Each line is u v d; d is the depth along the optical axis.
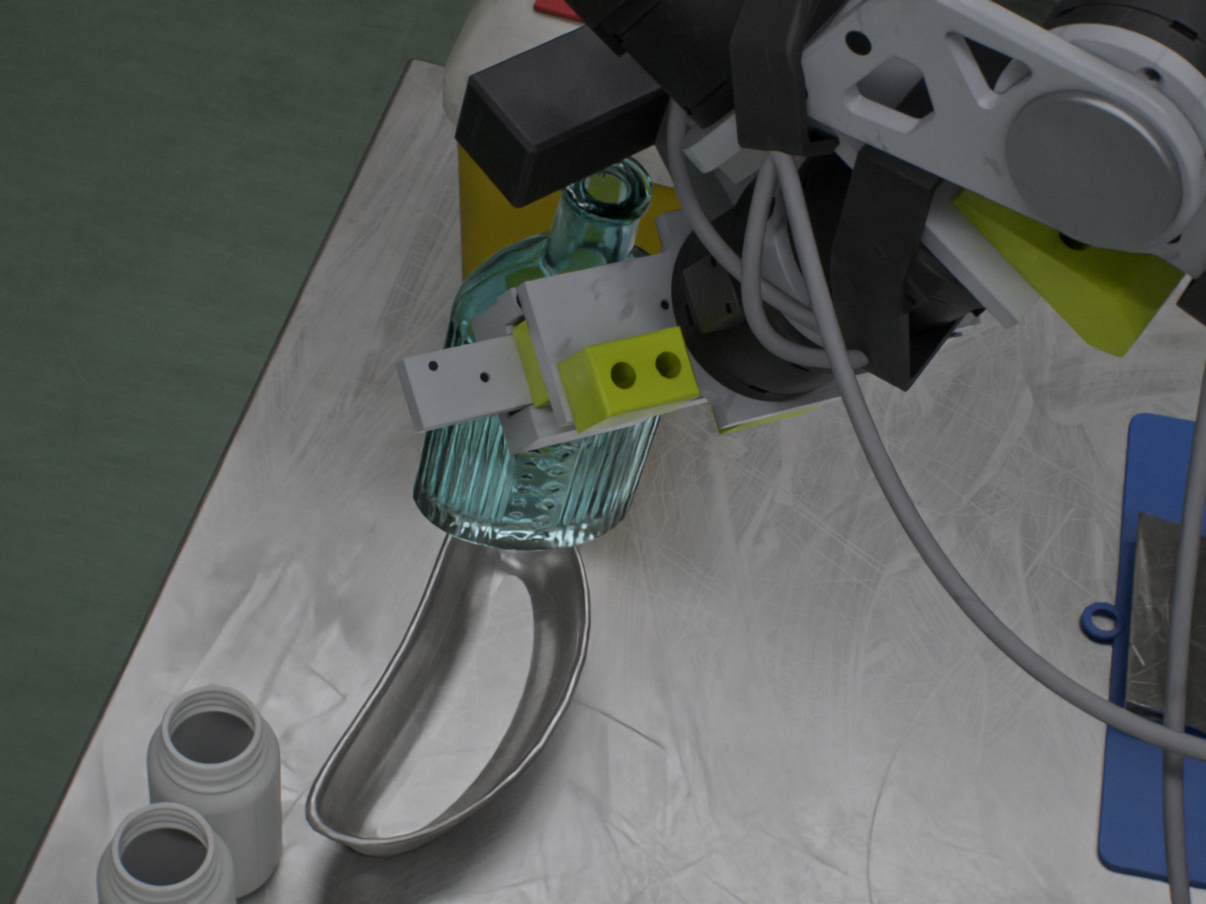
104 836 1.066
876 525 1.185
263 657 1.120
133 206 2.396
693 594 1.156
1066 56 0.610
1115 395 1.240
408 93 1.316
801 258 0.657
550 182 0.759
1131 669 1.129
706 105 0.695
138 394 2.274
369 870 1.066
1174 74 0.605
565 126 0.746
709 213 0.779
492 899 1.063
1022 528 1.191
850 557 1.174
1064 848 1.097
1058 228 0.639
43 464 2.223
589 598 1.113
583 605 1.110
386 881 1.064
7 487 2.207
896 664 1.143
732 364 0.775
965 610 0.632
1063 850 1.097
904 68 0.683
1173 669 0.643
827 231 0.710
